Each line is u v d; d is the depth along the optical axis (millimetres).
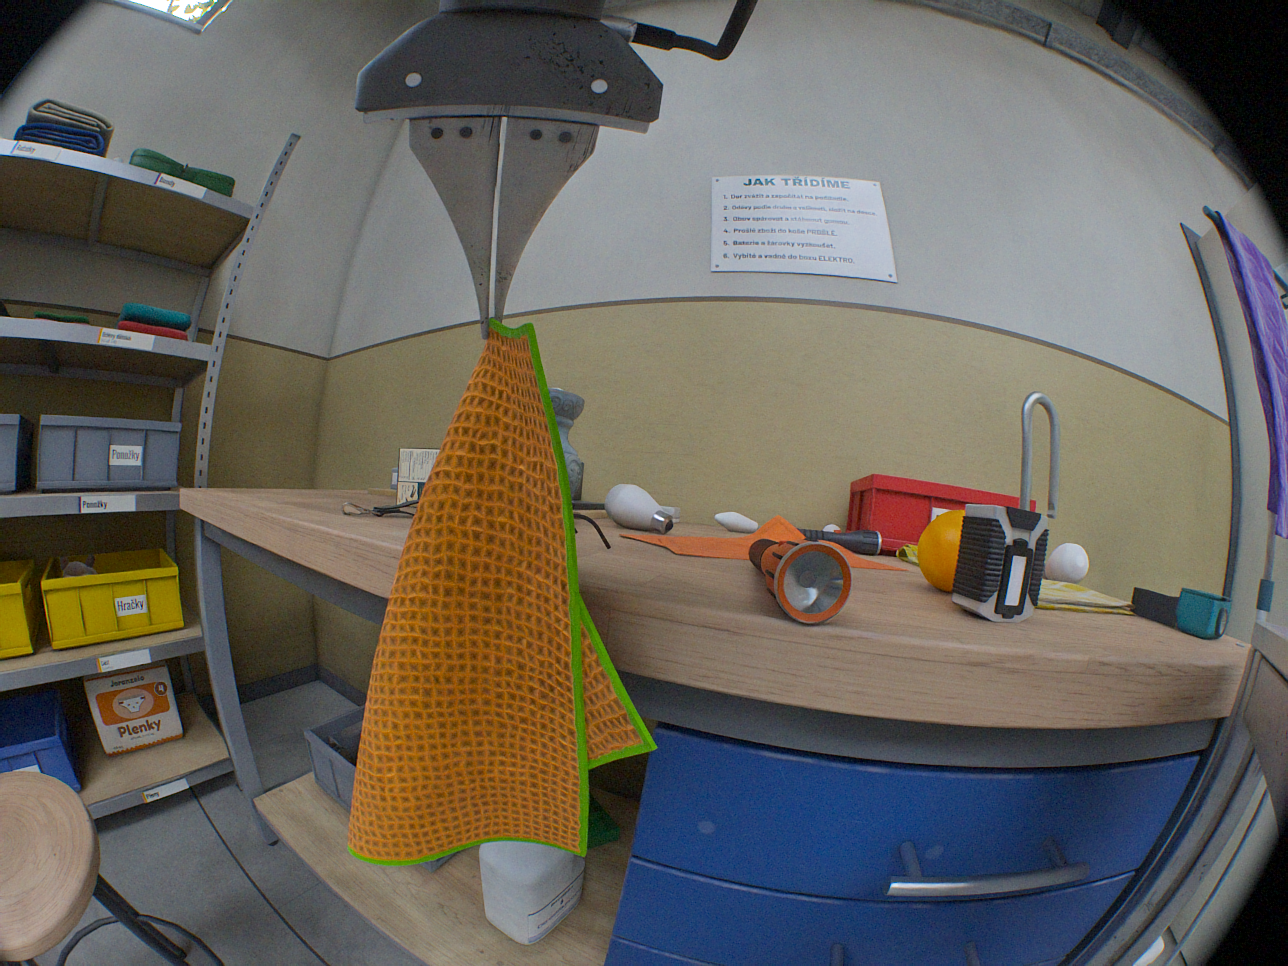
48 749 276
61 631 382
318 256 1223
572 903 555
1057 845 112
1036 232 473
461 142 106
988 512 173
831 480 770
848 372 738
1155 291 291
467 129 101
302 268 1179
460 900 549
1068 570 313
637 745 160
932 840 164
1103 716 95
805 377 775
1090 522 509
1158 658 79
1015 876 107
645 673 194
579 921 541
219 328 660
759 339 806
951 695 137
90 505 434
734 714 216
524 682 210
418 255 1197
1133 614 170
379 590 268
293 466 1368
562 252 977
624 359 928
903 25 425
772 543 253
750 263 792
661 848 238
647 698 236
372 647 1349
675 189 844
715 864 223
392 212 1269
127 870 305
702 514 880
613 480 955
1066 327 489
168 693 716
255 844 620
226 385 1037
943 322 636
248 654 1224
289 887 547
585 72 84
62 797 124
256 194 866
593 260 944
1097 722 97
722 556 357
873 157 629
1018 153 424
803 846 200
